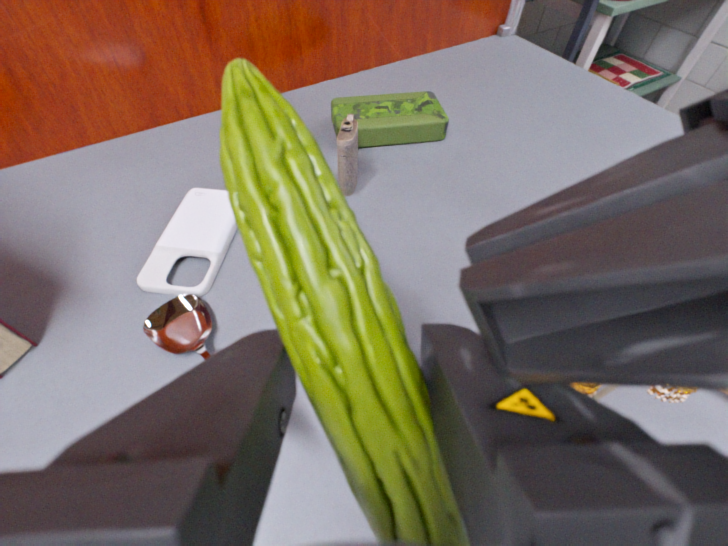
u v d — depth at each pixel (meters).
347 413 0.106
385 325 0.109
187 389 0.092
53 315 0.374
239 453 0.071
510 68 0.726
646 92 2.081
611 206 0.093
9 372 0.338
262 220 0.105
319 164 0.114
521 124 0.608
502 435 0.073
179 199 0.479
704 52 2.159
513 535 0.054
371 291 0.109
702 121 0.128
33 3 0.418
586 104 0.653
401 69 0.711
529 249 0.087
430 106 0.568
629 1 1.431
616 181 0.100
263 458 0.088
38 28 0.433
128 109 0.538
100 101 0.513
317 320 0.105
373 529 0.116
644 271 0.060
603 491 0.051
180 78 0.547
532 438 0.072
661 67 2.361
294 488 0.289
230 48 0.556
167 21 0.493
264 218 0.105
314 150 0.115
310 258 0.102
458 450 0.085
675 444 0.060
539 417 0.078
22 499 0.052
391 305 0.113
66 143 0.525
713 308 0.075
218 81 0.578
